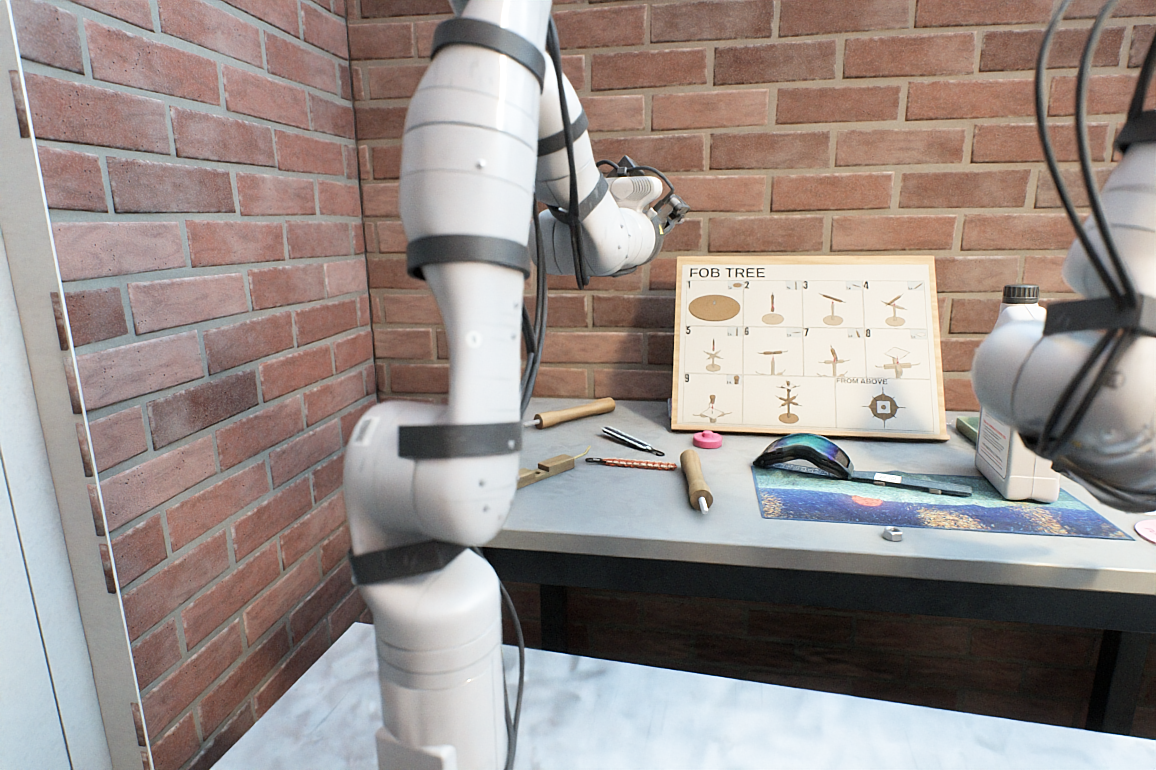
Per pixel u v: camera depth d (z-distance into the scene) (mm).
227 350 979
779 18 1157
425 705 452
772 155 1208
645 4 1188
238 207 998
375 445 427
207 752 958
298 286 1151
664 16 1186
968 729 596
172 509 884
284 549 1132
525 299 1348
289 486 1145
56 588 783
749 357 1140
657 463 959
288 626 1154
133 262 811
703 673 1474
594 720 613
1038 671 1340
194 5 896
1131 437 378
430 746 460
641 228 785
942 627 1355
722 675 1468
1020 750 571
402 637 443
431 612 440
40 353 738
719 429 1103
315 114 1188
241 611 1030
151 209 834
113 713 846
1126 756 562
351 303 1335
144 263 827
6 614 726
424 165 419
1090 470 467
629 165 867
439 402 1437
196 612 932
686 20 1181
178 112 872
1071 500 830
